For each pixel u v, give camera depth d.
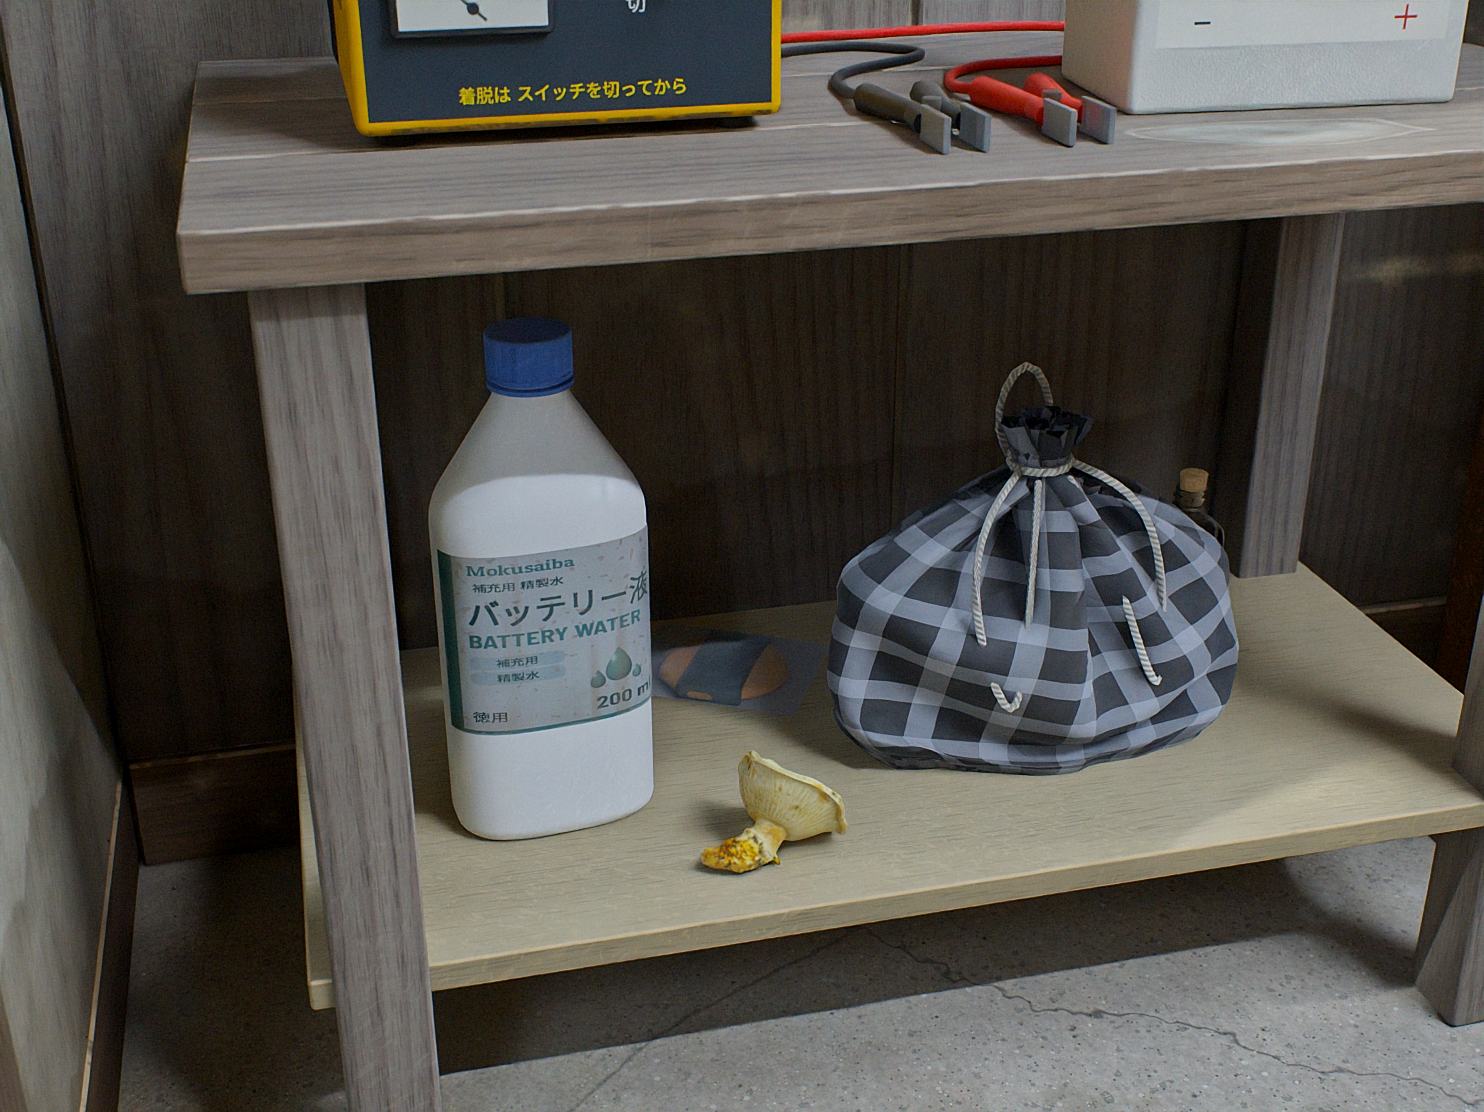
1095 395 1.097
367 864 0.740
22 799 0.728
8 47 0.873
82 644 0.942
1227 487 1.111
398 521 1.022
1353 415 1.150
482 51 0.701
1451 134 0.737
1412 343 1.139
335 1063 0.917
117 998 0.922
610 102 0.721
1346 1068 0.913
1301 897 1.043
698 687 0.970
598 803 0.858
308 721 0.707
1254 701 0.975
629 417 1.029
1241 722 0.955
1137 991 0.967
